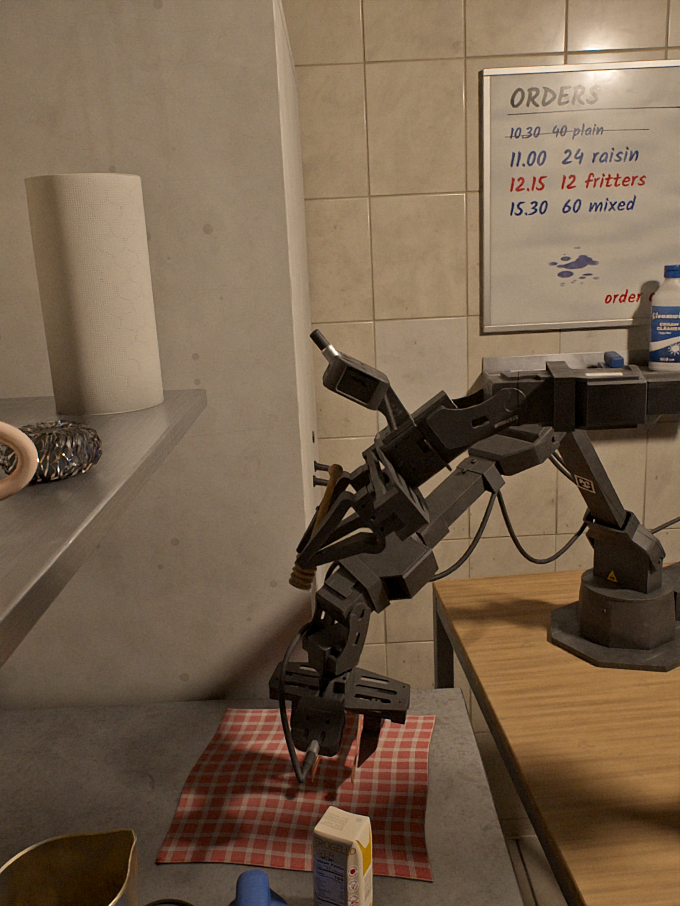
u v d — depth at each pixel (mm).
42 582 401
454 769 905
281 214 933
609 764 863
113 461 613
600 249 1662
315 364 1725
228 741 975
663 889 695
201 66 893
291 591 1052
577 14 1562
